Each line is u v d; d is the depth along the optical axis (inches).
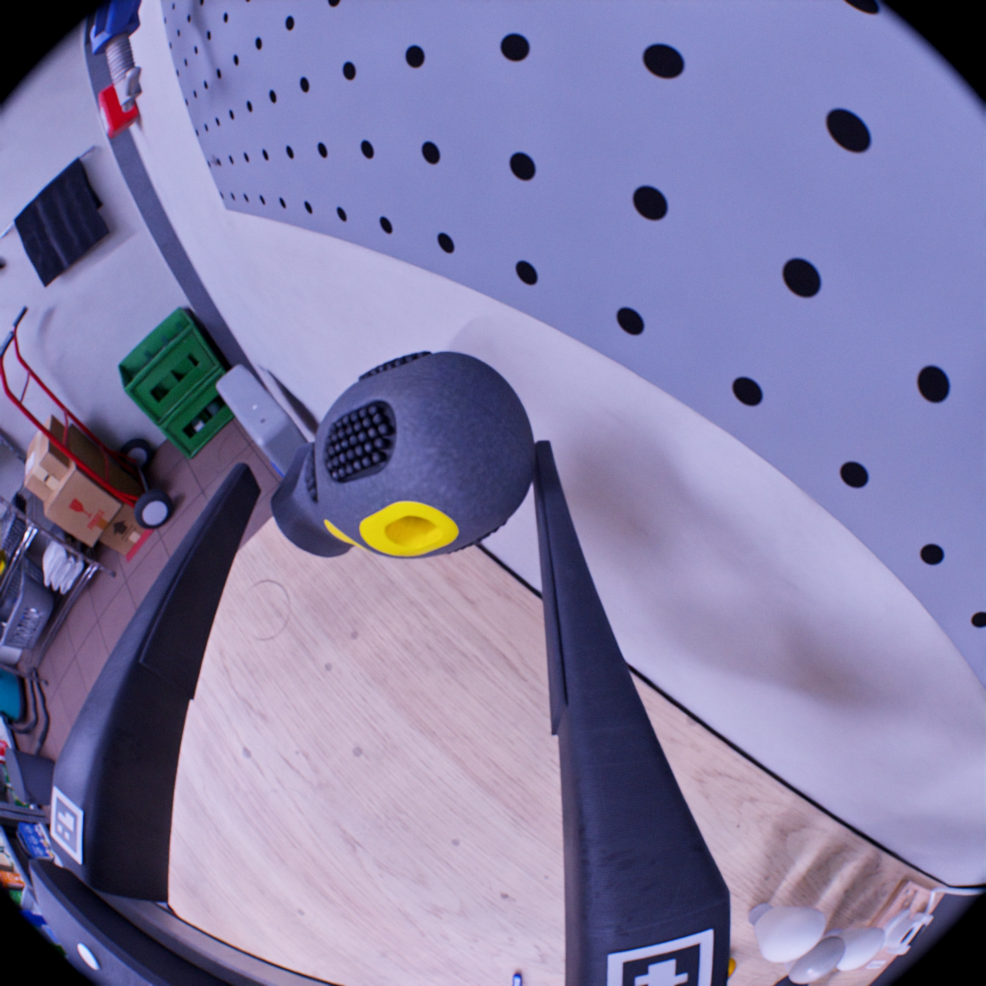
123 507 51.72
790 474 2.66
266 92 2.89
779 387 2.28
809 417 2.22
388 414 2.96
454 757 11.93
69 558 45.43
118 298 43.61
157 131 8.05
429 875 9.81
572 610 2.55
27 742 34.49
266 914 8.28
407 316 7.14
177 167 9.67
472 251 3.46
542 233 2.78
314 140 3.36
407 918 8.83
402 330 7.70
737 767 10.67
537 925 8.56
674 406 4.32
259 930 7.71
